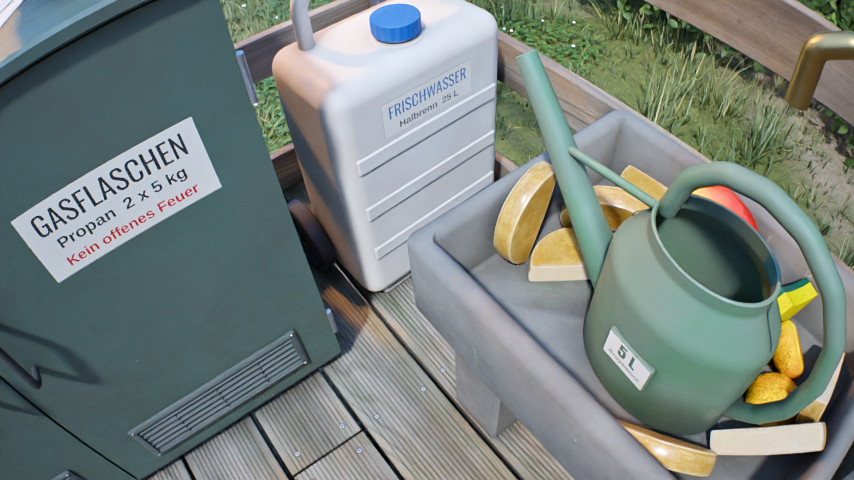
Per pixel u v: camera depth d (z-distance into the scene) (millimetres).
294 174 1272
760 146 1923
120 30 424
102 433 704
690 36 2502
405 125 821
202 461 887
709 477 536
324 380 977
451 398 952
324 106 727
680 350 467
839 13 1757
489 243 722
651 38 2479
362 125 765
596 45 2411
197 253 633
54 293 531
